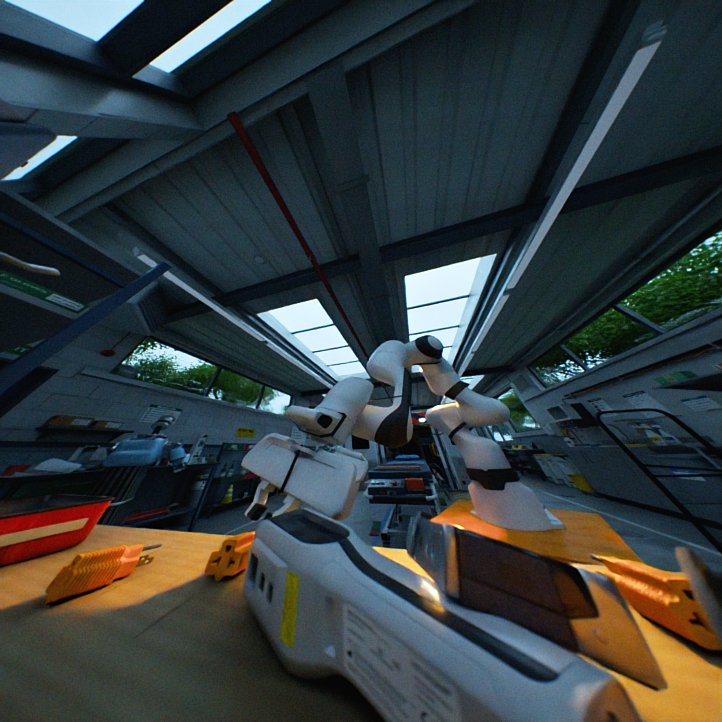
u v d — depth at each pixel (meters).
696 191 1.576
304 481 0.239
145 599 0.159
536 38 0.954
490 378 5.816
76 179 1.236
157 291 2.088
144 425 2.423
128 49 0.606
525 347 4.019
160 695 0.094
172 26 0.577
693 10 0.906
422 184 1.465
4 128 0.084
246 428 3.891
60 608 0.153
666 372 2.115
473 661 0.069
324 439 0.291
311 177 1.338
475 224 1.736
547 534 0.374
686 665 0.097
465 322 3.257
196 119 1.014
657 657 0.101
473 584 0.091
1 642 0.125
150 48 0.606
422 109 1.141
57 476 1.458
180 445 1.923
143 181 1.282
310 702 0.089
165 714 0.087
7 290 0.454
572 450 3.031
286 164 1.335
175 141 1.104
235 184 1.423
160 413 2.606
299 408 0.281
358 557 0.122
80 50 0.543
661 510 2.116
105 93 0.620
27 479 1.345
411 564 0.191
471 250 1.976
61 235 0.582
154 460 1.699
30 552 0.231
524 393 4.704
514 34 0.946
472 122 1.194
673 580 0.118
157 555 0.230
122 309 1.888
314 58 0.888
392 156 1.319
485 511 0.454
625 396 2.565
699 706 0.082
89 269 0.583
